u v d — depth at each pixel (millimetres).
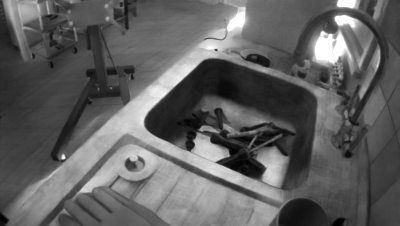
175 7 3952
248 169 555
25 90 1877
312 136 479
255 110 730
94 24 1263
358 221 297
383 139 335
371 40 499
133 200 341
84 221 286
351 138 396
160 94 540
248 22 1079
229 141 569
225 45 1046
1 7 3208
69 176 350
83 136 1530
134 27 3095
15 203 1028
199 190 364
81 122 1632
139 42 2710
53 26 1939
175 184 370
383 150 321
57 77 2067
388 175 271
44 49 2235
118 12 3155
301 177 419
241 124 703
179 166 401
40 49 2238
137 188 356
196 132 664
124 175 362
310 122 554
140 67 2267
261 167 548
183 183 375
